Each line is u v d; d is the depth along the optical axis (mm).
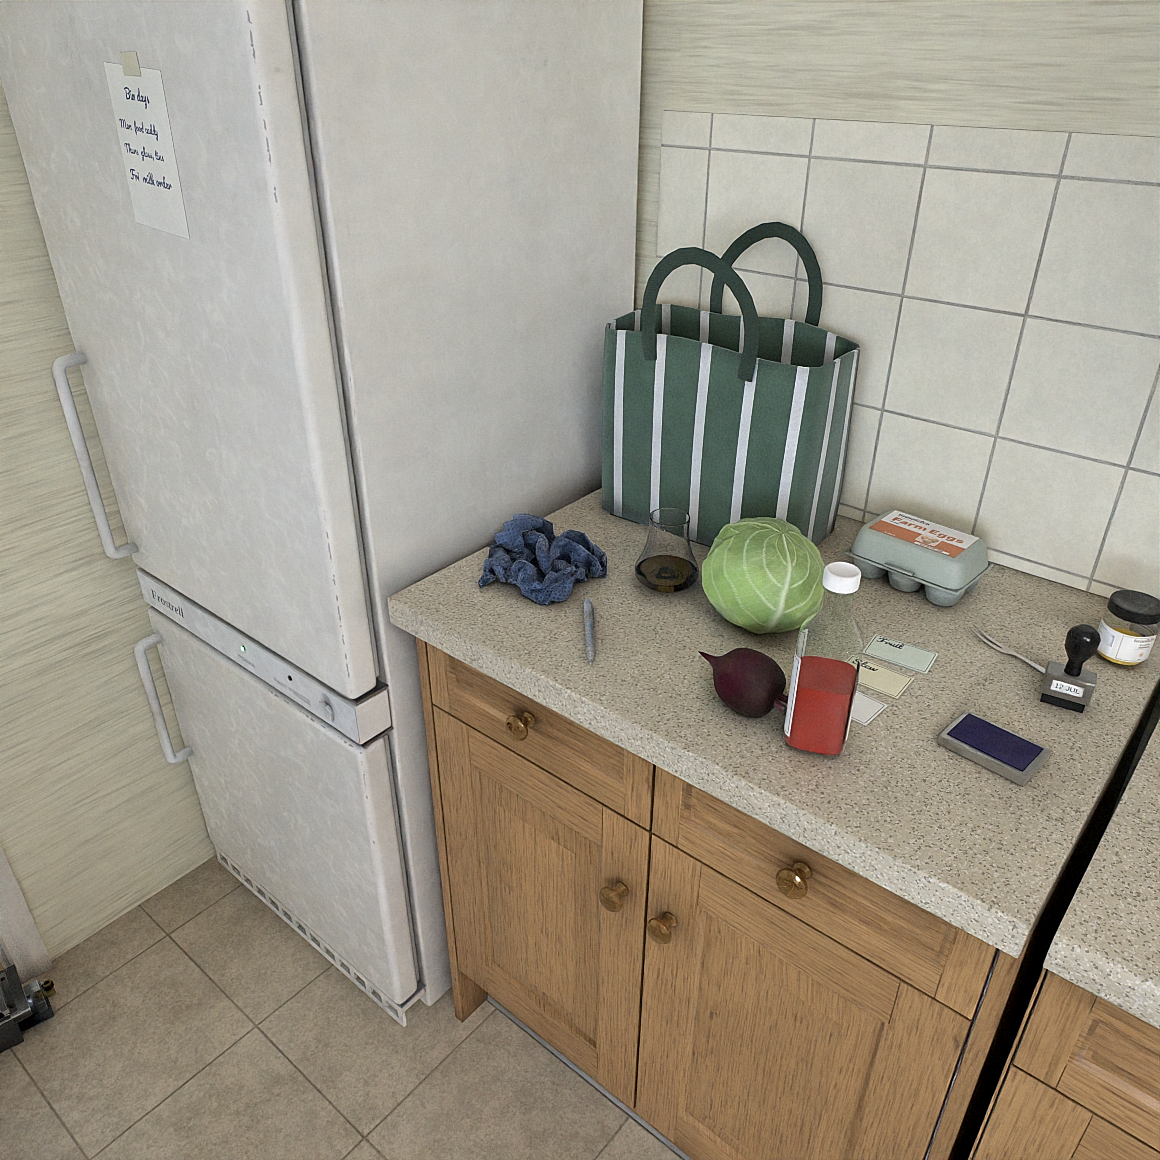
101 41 1030
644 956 1220
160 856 1912
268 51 883
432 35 1013
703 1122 1290
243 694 1498
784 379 1140
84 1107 1549
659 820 1078
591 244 1325
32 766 1633
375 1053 1630
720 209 1332
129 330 1259
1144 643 1040
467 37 1049
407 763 1393
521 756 1217
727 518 1271
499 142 1134
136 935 1845
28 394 1428
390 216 1049
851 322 1271
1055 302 1099
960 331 1182
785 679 975
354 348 1071
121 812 1805
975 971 861
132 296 1215
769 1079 1139
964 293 1161
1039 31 1014
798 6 1165
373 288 1063
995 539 1259
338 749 1347
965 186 1113
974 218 1120
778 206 1274
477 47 1064
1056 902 943
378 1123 1526
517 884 1355
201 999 1722
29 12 1105
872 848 831
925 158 1130
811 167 1224
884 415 1292
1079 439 1141
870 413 1305
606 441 1349
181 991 1737
